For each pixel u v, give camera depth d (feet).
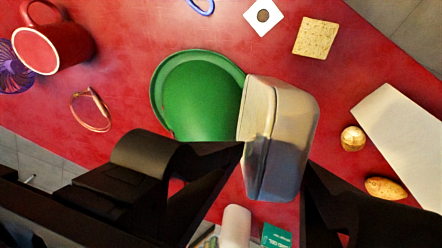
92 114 1.845
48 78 1.722
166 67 1.527
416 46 4.137
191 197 0.329
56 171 7.508
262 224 2.277
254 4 1.265
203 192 0.336
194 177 0.268
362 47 1.305
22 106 1.906
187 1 1.278
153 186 0.196
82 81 1.694
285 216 2.165
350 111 1.495
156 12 1.364
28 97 1.846
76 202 0.168
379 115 1.295
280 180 0.333
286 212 2.134
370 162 1.709
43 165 7.437
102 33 1.479
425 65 4.280
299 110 0.305
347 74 1.396
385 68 1.347
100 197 0.176
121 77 1.629
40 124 1.986
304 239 0.288
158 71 1.544
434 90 1.375
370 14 3.975
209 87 1.358
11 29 1.557
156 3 1.338
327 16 1.249
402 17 3.937
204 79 1.377
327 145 1.684
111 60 1.571
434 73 4.332
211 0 1.264
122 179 0.199
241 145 0.418
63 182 7.770
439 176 0.882
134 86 1.653
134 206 0.174
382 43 1.280
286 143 0.315
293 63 1.408
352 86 1.430
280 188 0.337
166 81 1.516
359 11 3.974
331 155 1.725
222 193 2.119
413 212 0.168
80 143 2.040
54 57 1.270
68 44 1.320
